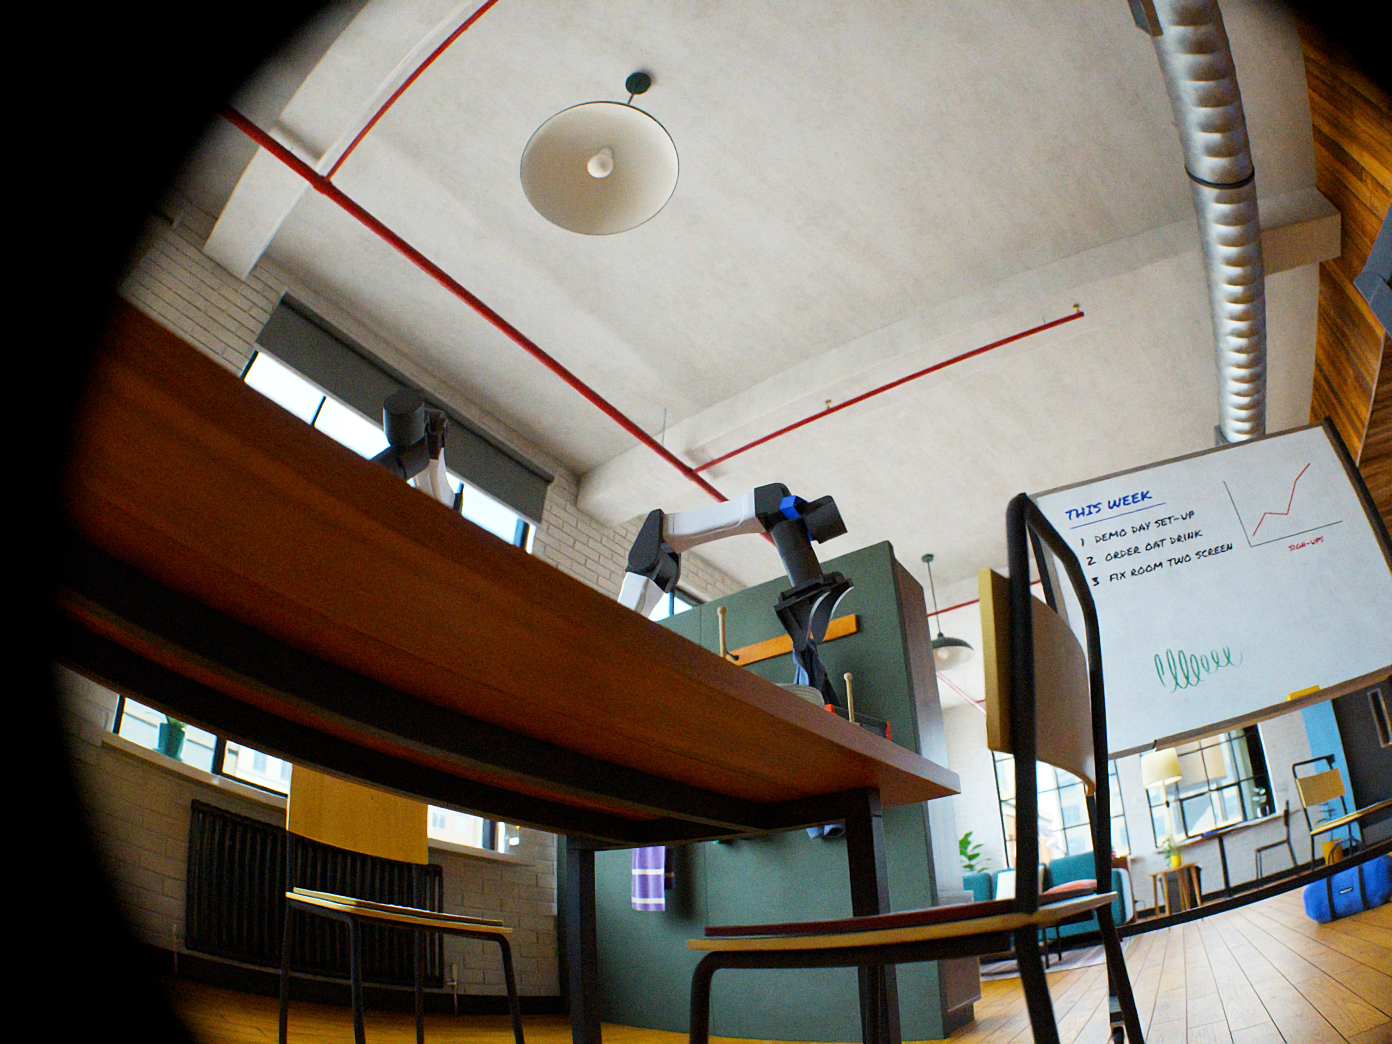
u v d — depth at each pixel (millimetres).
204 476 314
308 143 1687
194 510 341
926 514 4981
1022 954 477
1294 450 1971
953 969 2199
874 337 3386
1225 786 6883
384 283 2694
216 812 1623
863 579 2880
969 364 3317
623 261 2884
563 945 2924
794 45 1988
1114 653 1996
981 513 5007
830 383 3411
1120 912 4350
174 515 340
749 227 2794
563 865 3119
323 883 1970
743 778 1039
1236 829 5498
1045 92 2153
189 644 433
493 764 746
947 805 2612
